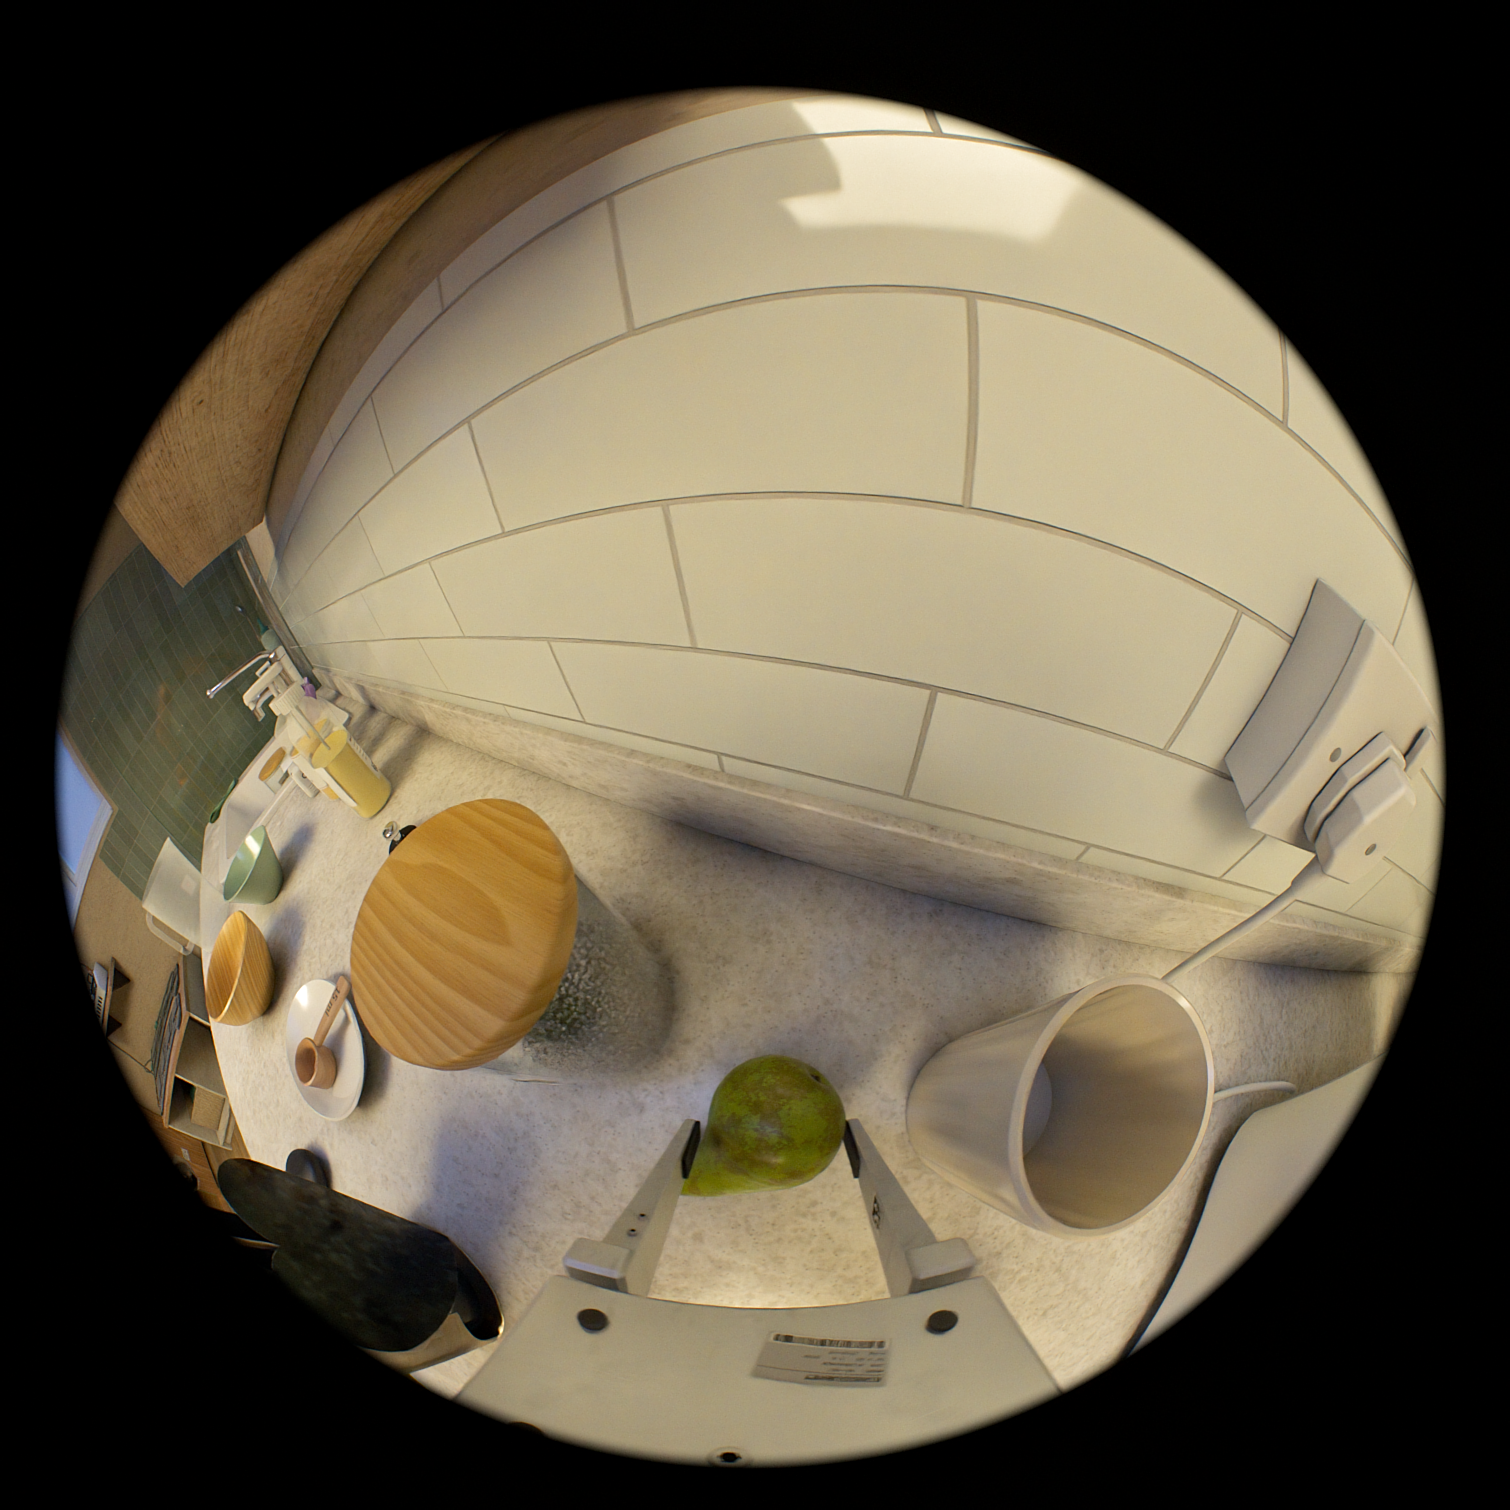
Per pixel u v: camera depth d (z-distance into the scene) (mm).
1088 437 54
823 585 125
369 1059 159
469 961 92
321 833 317
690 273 53
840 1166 131
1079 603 89
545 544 152
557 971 97
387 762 388
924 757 161
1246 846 97
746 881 246
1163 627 77
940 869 198
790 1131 110
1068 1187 64
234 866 220
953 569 102
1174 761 101
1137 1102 71
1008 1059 84
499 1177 122
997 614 105
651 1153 142
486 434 112
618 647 186
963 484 82
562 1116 154
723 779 225
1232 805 93
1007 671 117
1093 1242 56
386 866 118
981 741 142
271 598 509
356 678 473
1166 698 90
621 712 226
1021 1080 70
